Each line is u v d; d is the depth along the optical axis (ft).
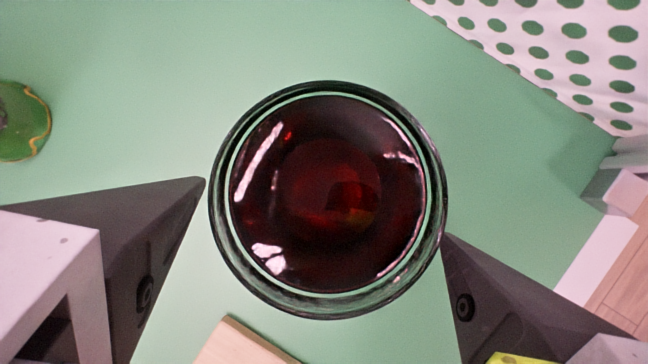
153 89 0.971
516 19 0.779
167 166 0.977
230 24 0.962
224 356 0.937
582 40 0.724
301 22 0.959
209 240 0.982
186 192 0.311
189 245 0.984
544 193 0.963
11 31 0.972
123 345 0.227
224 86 0.968
